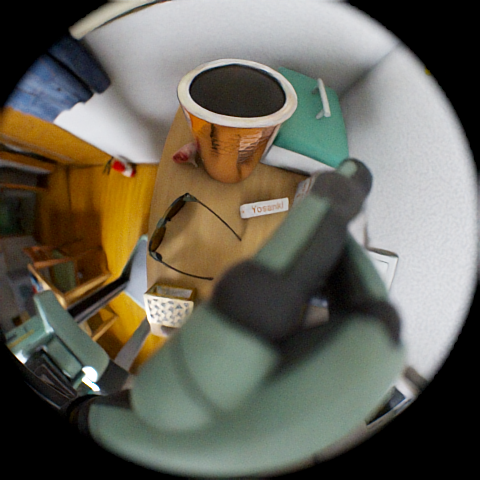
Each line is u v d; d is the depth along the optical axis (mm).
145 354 1219
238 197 295
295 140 175
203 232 296
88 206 1087
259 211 237
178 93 87
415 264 75
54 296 194
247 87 125
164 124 515
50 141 352
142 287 899
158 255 270
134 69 177
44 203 1018
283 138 178
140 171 1099
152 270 297
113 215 1111
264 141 125
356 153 209
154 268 297
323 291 64
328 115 143
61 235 1079
